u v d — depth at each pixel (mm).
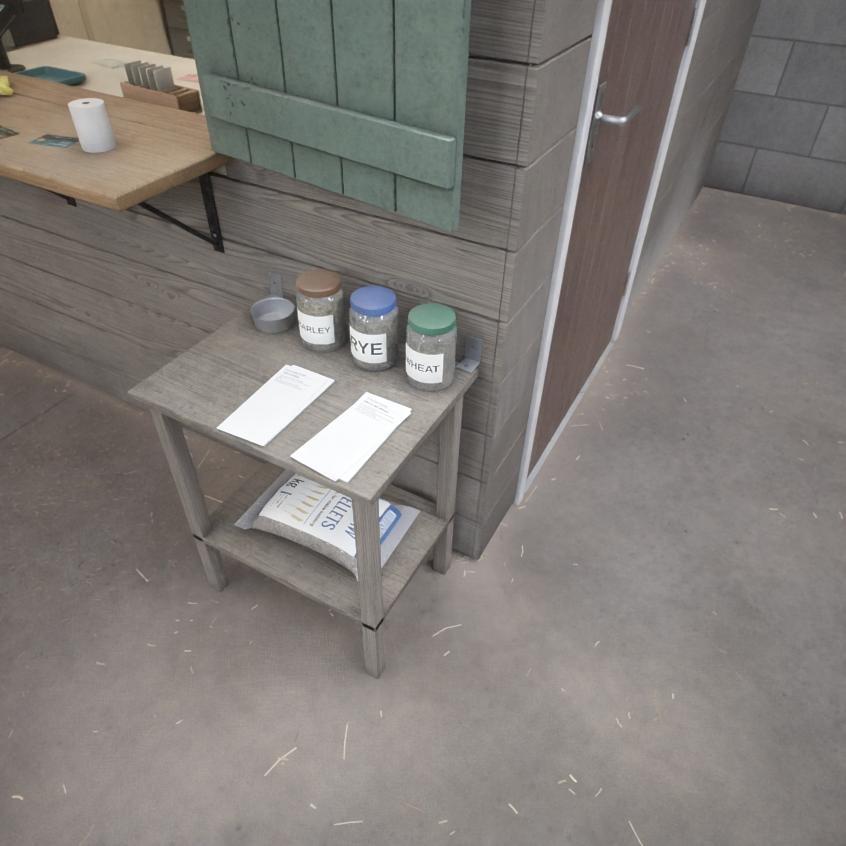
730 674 1498
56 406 2158
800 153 3378
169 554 1720
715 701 1450
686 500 1899
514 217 1086
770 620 1606
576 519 1837
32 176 1170
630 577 1693
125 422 2106
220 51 1090
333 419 1166
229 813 1264
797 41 3122
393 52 895
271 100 1053
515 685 1468
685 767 1344
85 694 1434
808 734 1399
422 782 1312
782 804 1295
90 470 1943
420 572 1692
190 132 1337
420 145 924
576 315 1765
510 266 1144
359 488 1042
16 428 2074
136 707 1415
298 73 1013
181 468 1342
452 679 1476
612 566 1718
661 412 2195
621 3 1181
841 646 1557
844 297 2793
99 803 1273
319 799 1285
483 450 1451
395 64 901
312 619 1584
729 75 2973
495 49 946
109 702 1422
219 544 1477
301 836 1237
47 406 2157
